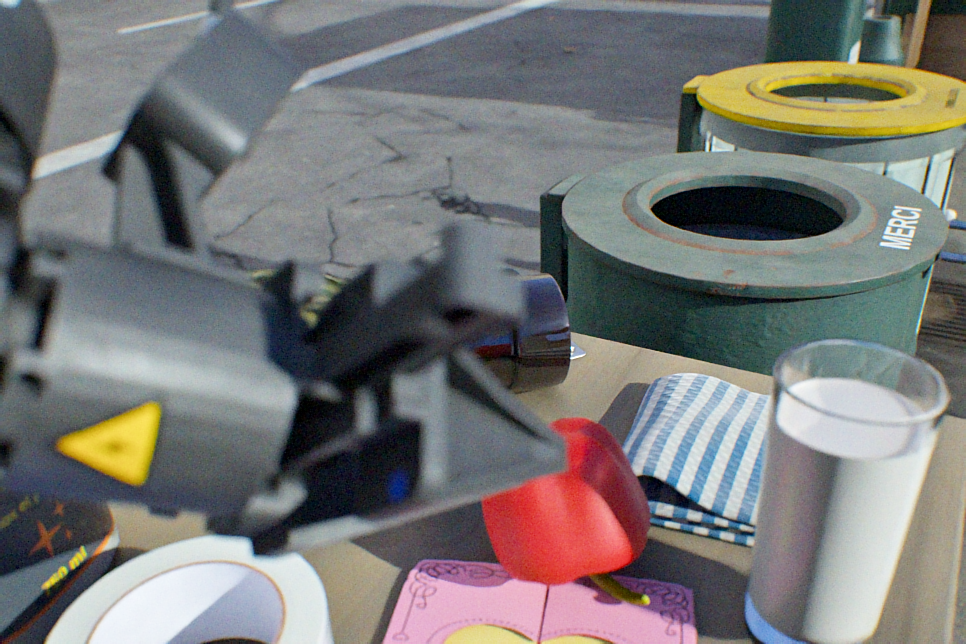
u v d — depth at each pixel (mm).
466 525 465
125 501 183
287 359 189
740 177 1021
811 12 1796
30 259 170
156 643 383
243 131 208
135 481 176
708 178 1022
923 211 896
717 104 1283
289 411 187
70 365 161
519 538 384
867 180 985
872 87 1389
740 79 1417
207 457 180
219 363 179
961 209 3203
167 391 172
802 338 794
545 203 1019
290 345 191
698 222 1144
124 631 365
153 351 171
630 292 839
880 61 2636
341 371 179
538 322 532
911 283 814
